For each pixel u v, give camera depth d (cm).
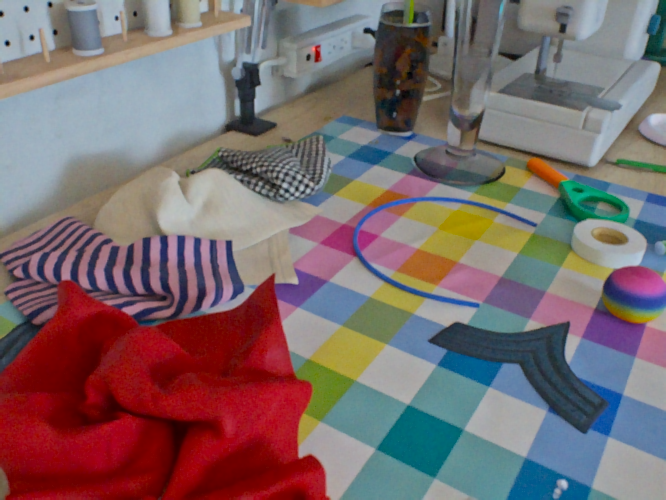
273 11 89.5
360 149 85.4
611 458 43.2
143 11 66.8
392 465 42.1
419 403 46.8
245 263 61.1
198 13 71.0
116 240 61.6
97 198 71.6
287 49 95.6
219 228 64.3
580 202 74.7
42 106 65.8
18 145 64.8
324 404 46.4
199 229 63.3
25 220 68.2
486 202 73.8
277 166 71.5
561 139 81.9
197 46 82.1
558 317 56.1
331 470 41.6
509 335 53.4
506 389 48.4
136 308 52.9
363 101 101.5
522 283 60.3
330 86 107.2
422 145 87.2
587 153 80.9
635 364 51.2
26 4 58.7
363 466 41.9
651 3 96.9
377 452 42.9
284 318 54.6
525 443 44.0
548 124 82.1
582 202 74.7
